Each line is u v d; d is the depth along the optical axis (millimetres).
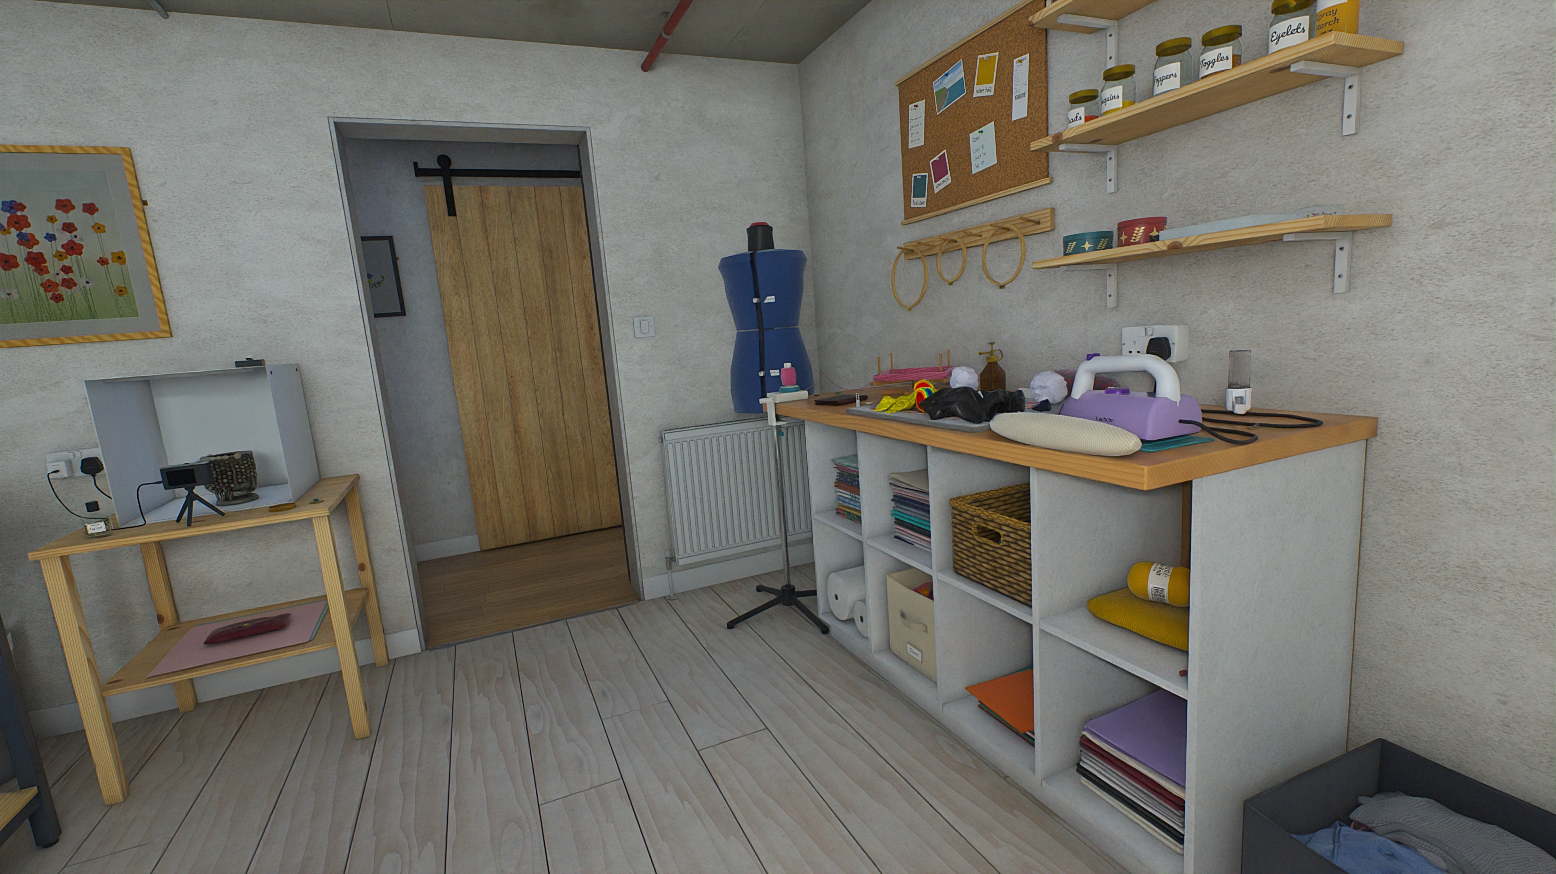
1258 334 1447
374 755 2050
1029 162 1932
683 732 2043
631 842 1615
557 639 2753
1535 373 1078
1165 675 1248
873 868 1482
